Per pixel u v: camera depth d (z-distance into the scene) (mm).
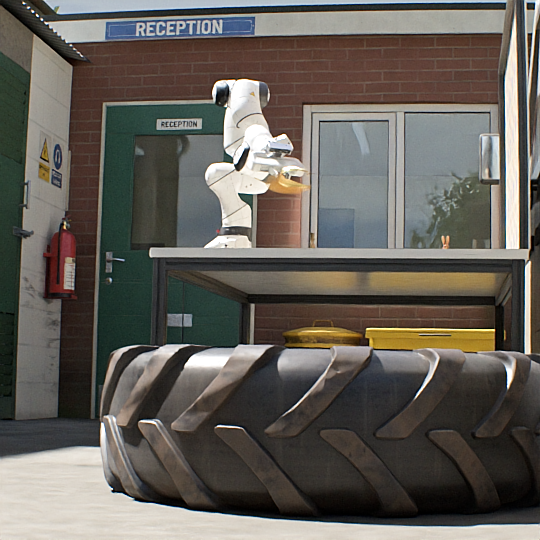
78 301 7255
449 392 2271
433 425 2247
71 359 7224
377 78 7101
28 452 3848
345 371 2227
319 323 7001
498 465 2320
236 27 7170
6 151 6317
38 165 6819
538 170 4641
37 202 6817
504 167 5142
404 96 7063
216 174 4279
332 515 2270
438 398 2245
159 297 3755
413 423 2223
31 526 1962
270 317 7052
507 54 4851
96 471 3184
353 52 7142
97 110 7368
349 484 2214
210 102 7254
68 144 7375
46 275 6972
